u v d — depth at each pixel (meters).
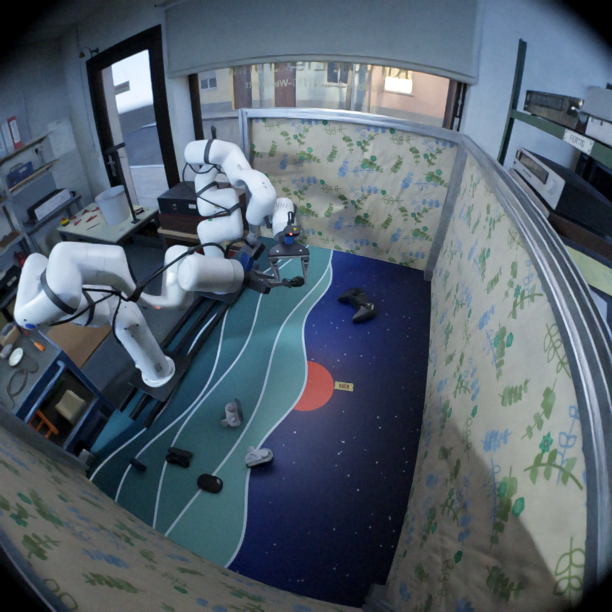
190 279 0.525
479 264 0.648
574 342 0.199
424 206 1.139
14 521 0.129
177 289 0.577
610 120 0.238
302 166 1.196
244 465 0.724
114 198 1.731
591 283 0.384
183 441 0.760
